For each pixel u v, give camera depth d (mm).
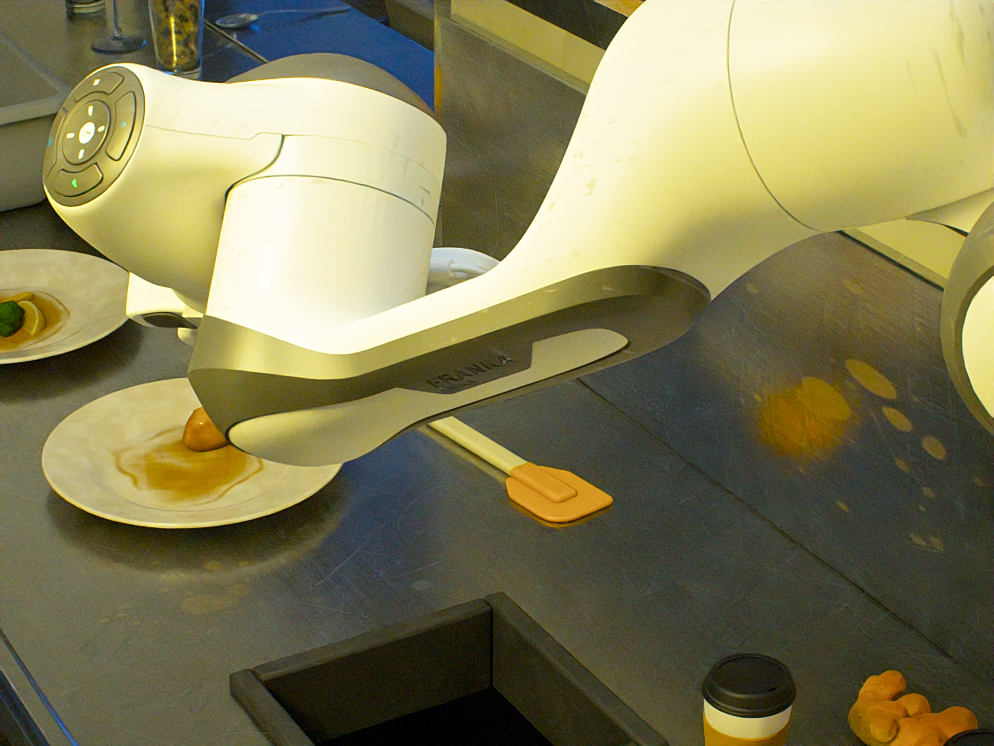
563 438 2032
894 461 1713
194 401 2058
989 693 1655
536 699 1721
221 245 960
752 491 1906
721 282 841
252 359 917
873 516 1754
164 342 2214
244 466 1964
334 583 1803
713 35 783
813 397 1792
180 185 961
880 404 1713
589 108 828
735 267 835
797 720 1628
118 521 1844
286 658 1682
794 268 1775
